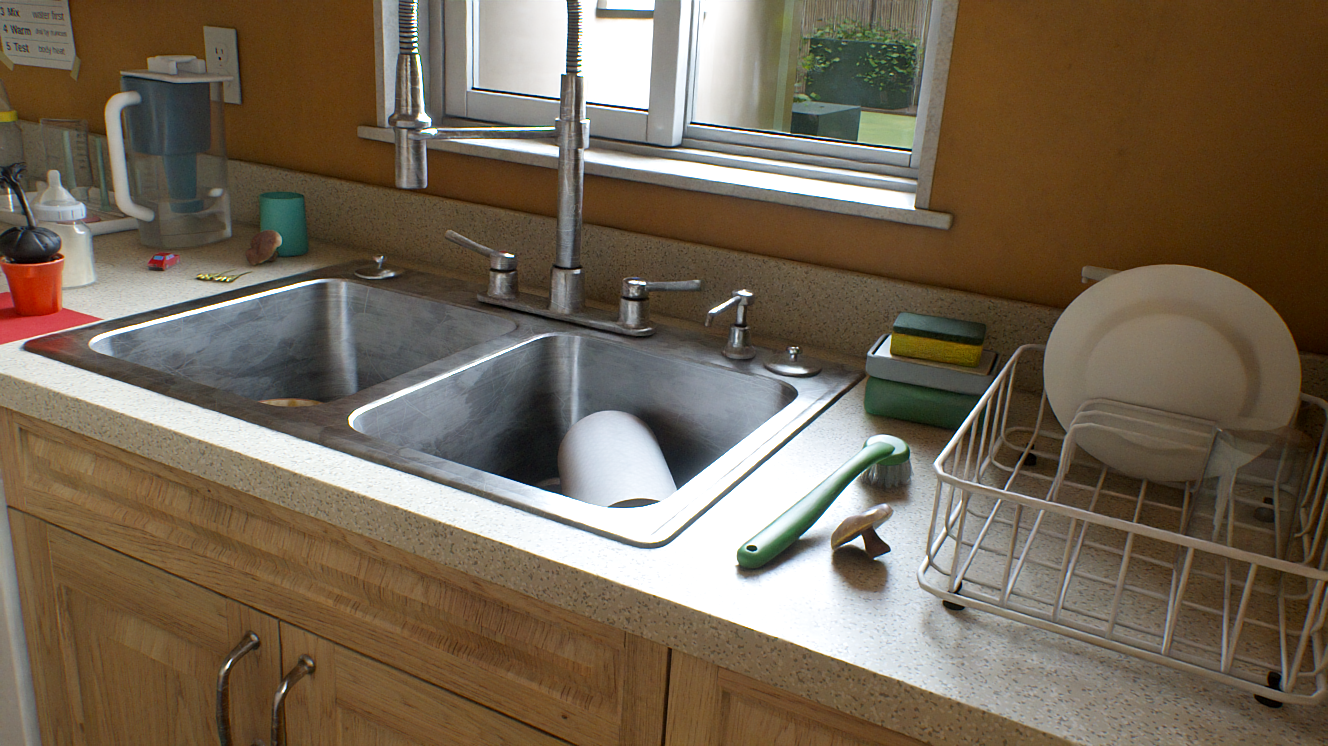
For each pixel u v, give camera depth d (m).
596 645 0.862
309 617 1.015
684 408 1.272
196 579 1.085
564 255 1.344
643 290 1.310
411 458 0.951
